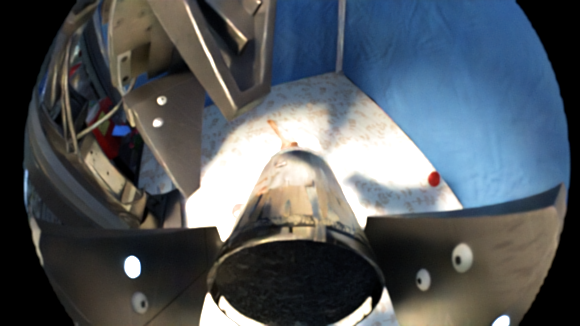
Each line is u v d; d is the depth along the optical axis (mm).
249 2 54
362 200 519
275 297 80
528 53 121
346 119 706
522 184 253
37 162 245
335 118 711
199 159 126
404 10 423
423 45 429
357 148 624
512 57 184
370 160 594
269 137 670
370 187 540
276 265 74
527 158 229
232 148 651
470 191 438
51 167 381
